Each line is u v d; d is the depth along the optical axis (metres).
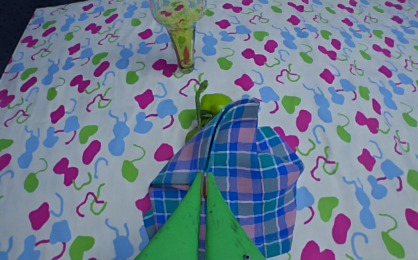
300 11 0.394
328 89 0.298
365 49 0.347
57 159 0.245
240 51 0.328
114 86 0.299
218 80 0.302
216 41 0.341
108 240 0.203
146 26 0.363
